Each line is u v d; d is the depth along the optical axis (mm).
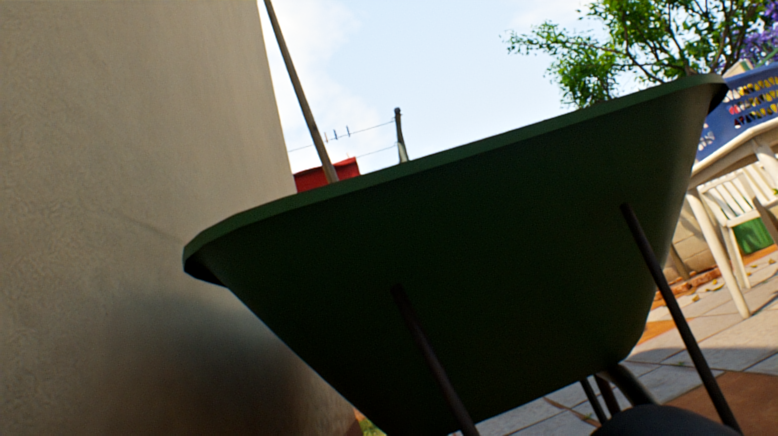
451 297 466
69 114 388
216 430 476
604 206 481
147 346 402
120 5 554
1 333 263
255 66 1474
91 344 331
